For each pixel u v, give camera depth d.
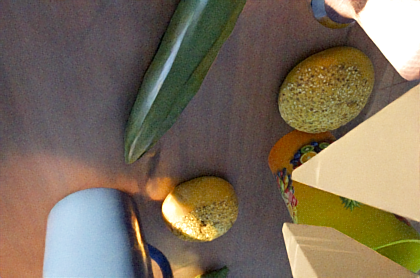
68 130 0.298
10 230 0.353
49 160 0.313
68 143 0.306
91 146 0.314
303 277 0.062
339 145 0.056
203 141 0.344
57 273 0.292
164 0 0.252
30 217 0.349
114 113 0.299
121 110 0.299
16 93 0.268
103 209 0.325
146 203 0.379
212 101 0.317
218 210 0.361
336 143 0.057
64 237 0.309
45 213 0.351
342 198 0.304
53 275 0.294
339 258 0.065
